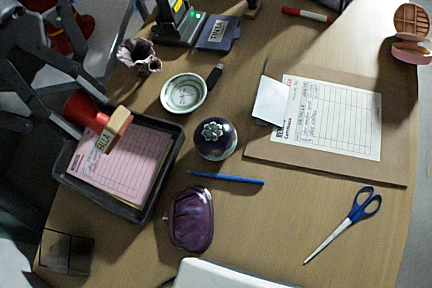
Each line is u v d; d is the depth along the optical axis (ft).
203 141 1.542
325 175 1.569
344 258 1.368
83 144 1.869
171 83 1.904
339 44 1.911
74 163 1.821
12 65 0.598
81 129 1.908
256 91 1.846
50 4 2.305
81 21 2.822
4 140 4.981
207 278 1.024
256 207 1.560
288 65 1.877
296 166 1.610
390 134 1.582
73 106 0.757
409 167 1.493
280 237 1.475
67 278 1.519
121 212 1.605
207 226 1.507
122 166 1.755
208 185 1.650
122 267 1.517
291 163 1.615
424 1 5.334
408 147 1.529
